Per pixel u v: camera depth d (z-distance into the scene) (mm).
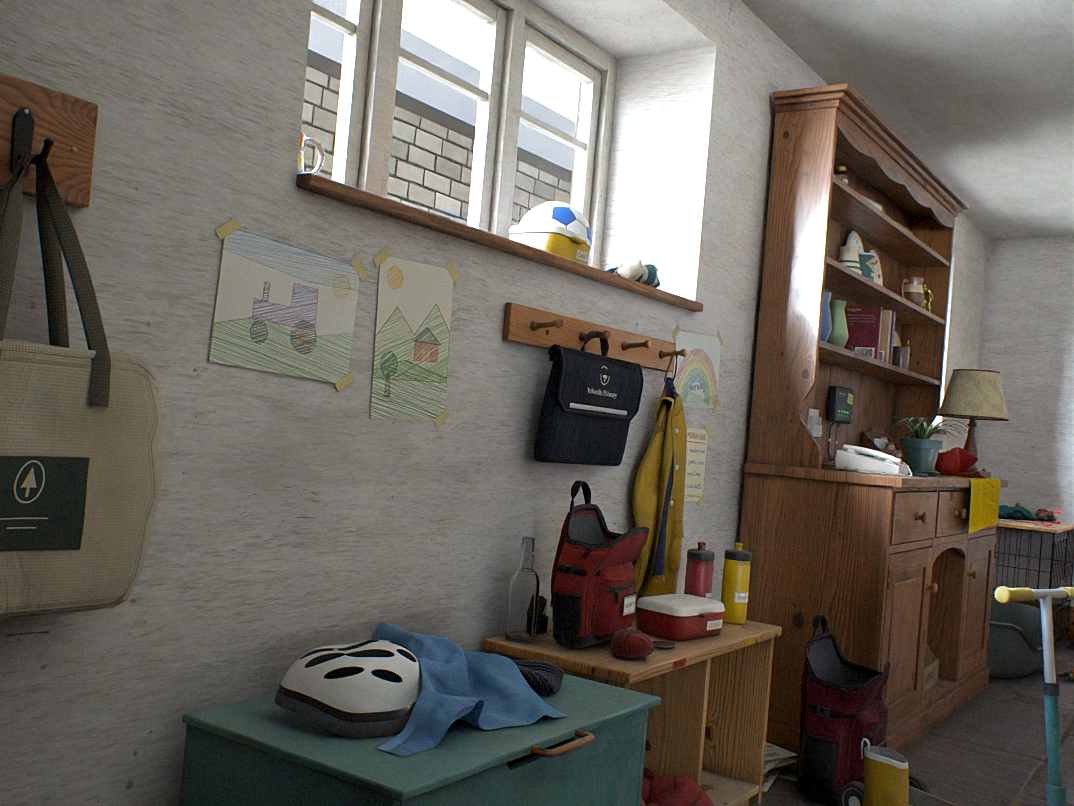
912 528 3202
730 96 3062
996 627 4430
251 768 1455
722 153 3041
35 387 1236
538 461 2266
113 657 1486
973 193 5065
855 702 2725
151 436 1375
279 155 1679
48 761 1414
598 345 2496
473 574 2174
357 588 1890
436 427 2046
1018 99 3711
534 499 2344
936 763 3172
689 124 2996
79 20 1386
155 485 1389
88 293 1307
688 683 2319
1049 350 5851
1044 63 3361
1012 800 2893
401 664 1549
